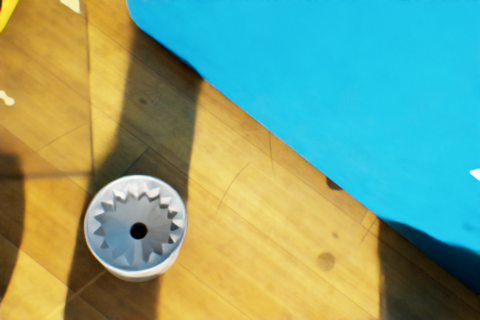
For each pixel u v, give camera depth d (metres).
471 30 0.121
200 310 0.230
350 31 0.153
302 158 0.277
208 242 0.244
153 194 0.207
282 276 0.246
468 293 0.267
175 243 0.193
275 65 0.203
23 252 0.222
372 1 0.136
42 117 0.250
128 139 0.257
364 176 0.232
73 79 0.263
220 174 0.261
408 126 0.173
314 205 0.267
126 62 0.275
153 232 0.213
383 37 0.145
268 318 0.236
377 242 0.267
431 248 0.247
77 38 0.274
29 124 0.247
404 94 0.160
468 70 0.132
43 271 0.221
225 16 0.198
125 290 0.226
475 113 0.144
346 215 0.269
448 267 0.252
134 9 0.258
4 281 0.215
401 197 0.223
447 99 0.148
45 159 0.242
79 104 0.258
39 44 0.267
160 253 0.210
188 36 0.239
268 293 0.241
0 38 0.263
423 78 0.147
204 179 0.258
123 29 0.284
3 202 0.229
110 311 0.221
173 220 0.197
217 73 0.252
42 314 0.214
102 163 0.248
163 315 0.225
